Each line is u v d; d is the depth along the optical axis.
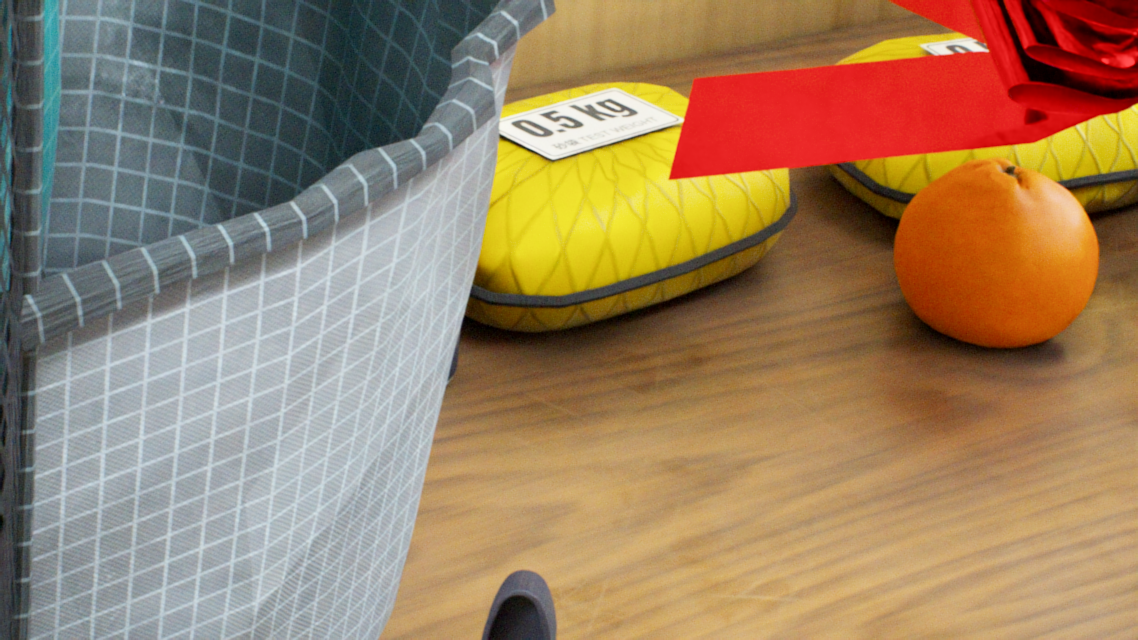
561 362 0.740
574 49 0.949
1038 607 0.640
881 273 0.811
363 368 0.473
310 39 0.558
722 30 0.988
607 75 0.950
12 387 0.417
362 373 0.474
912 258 0.760
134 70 0.568
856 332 0.772
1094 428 0.728
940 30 1.022
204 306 0.436
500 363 0.737
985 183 0.754
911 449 0.709
